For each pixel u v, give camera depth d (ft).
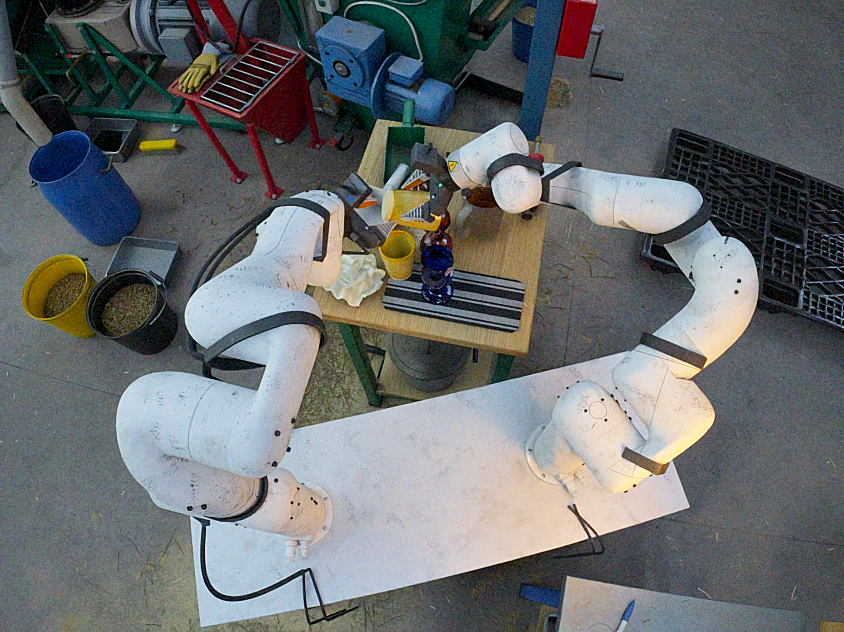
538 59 4.612
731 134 8.474
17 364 7.031
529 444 3.467
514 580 5.688
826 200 7.353
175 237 7.879
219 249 2.220
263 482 2.215
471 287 4.169
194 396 1.648
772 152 8.289
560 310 7.120
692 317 2.373
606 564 5.715
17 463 6.396
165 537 5.983
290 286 2.080
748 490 5.979
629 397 2.505
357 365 5.373
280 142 8.591
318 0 6.206
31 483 6.279
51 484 6.273
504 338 3.988
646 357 2.458
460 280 4.200
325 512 3.319
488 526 3.280
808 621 5.271
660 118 8.650
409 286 4.191
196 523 3.333
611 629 3.038
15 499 6.186
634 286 7.246
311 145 8.557
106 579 5.766
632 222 2.616
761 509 5.871
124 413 1.646
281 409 1.668
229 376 6.864
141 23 7.375
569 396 2.618
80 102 9.421
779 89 8.984
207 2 6.624
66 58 8.073
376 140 4.904
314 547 3.256
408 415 3.615
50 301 6.906
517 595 5.617
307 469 3.474
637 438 2.496
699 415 2.316
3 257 7.879
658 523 5.880
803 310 6.565
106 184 7.058
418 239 4.400
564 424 2.620
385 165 4.573
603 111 8.739
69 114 8.502
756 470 6.077
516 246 4.340
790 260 7.357
